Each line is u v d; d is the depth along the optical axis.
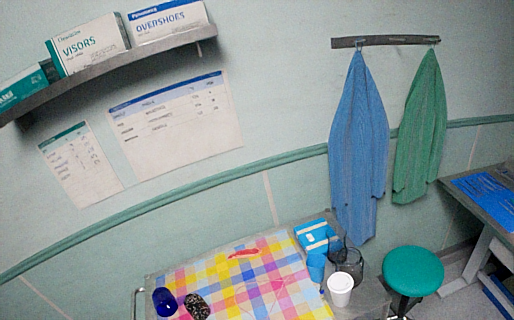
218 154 0.969
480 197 1.359
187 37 0.553
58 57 0.430
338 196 1.264
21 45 0.396
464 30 0.903
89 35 0.436
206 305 0.946
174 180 0.962
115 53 0.505
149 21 0.485
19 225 0.734
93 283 1.092
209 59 0.709
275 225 1.344
